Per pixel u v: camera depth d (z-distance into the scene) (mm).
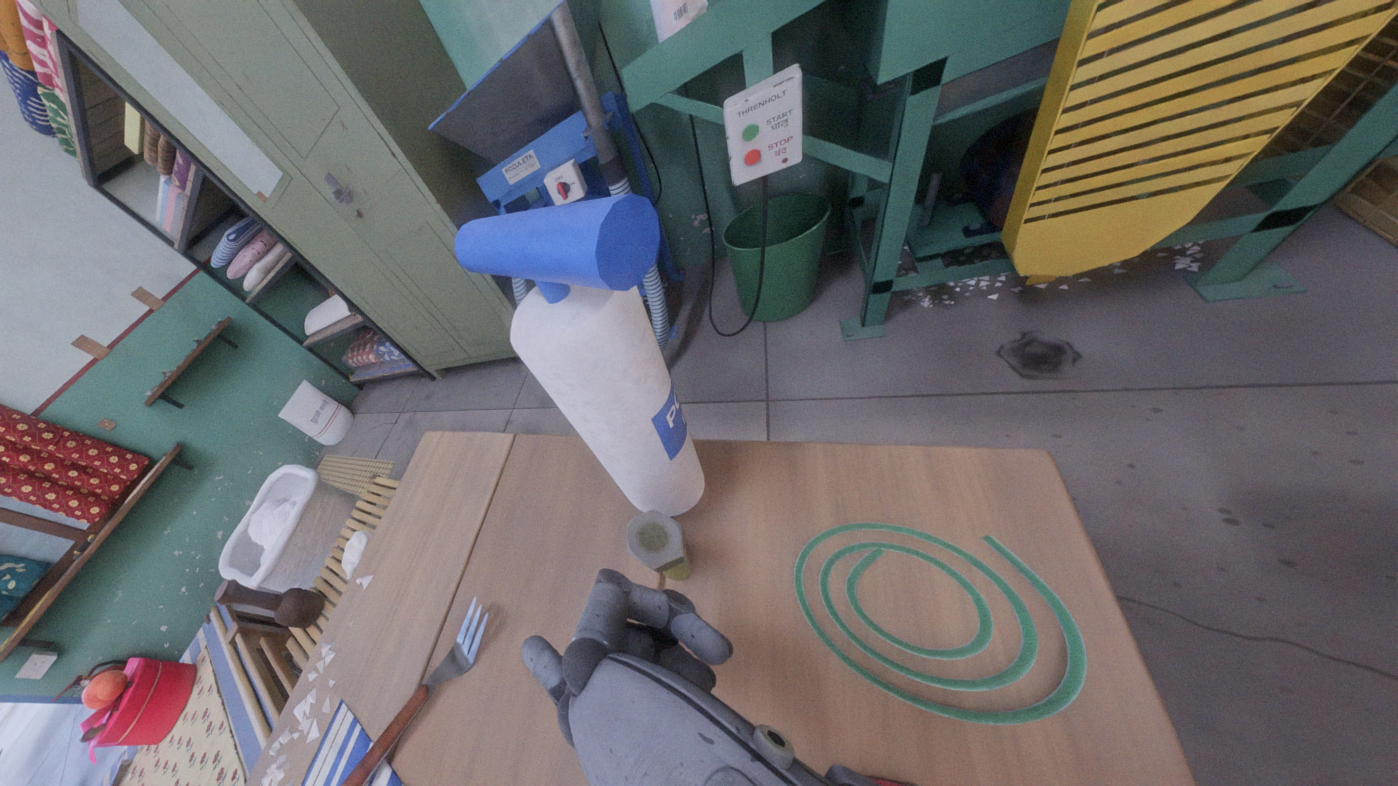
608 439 151
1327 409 431
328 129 939
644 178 1120
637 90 637
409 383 2296
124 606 1710
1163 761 98
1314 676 351
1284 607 380
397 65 914
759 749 60
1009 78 480
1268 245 490
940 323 761
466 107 834
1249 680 370
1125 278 619
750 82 571
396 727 236
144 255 1805
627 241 77
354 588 374
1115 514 487
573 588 240
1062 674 116
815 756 138
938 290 801
